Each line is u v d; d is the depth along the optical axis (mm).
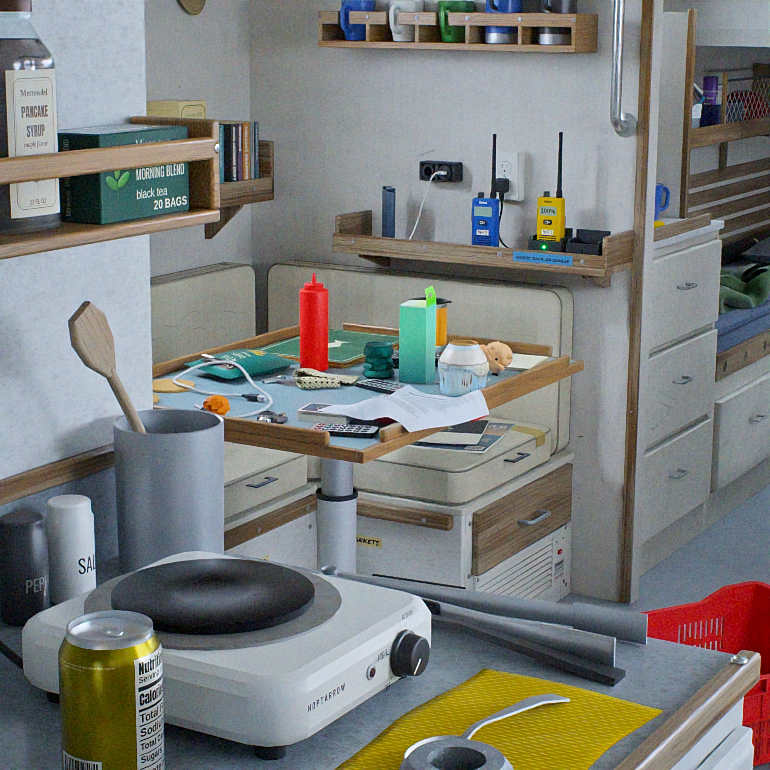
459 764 1130
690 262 4392
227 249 4481
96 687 1080
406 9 4105
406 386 3176
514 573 3965
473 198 4079
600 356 4112
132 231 1457
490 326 4144
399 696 1308
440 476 3721
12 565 1436
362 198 4370
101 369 1470
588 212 4060
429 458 3779
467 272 4254
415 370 3251
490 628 1422
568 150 4057
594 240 4001
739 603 3694
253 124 4309
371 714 1275
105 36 1542
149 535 1542
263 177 4339
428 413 2936
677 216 4643
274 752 1196
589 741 1228
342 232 4246
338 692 1219
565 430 4147
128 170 1464
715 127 5220
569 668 1349
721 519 4885
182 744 1221
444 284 4192
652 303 4199
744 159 6129
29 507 1519
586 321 4114
